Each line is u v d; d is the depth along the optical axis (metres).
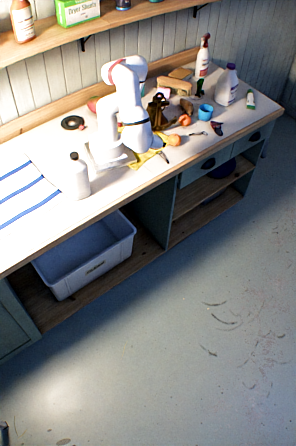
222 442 1.704
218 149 1.662
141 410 1.805
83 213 1.403
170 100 1.827
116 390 1.865
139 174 1.522
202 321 2.093
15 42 1.195
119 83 1.111
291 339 2.022
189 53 1.997
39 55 1.446
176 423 1.766
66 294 2.012
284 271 2.282
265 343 2.012
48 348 1.989
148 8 1.366
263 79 2.758
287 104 3.176
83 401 1.827
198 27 1.905
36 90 1.570
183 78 1.882
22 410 1.785
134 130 1.185
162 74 1.975
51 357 1.960
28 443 1.686
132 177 1.512
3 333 1.636
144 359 1.964
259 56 2.487
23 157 1.573
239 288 2.214
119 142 1.498
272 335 2.039
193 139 1.654
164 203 1.919
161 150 1.607
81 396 1.842
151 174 1.523
